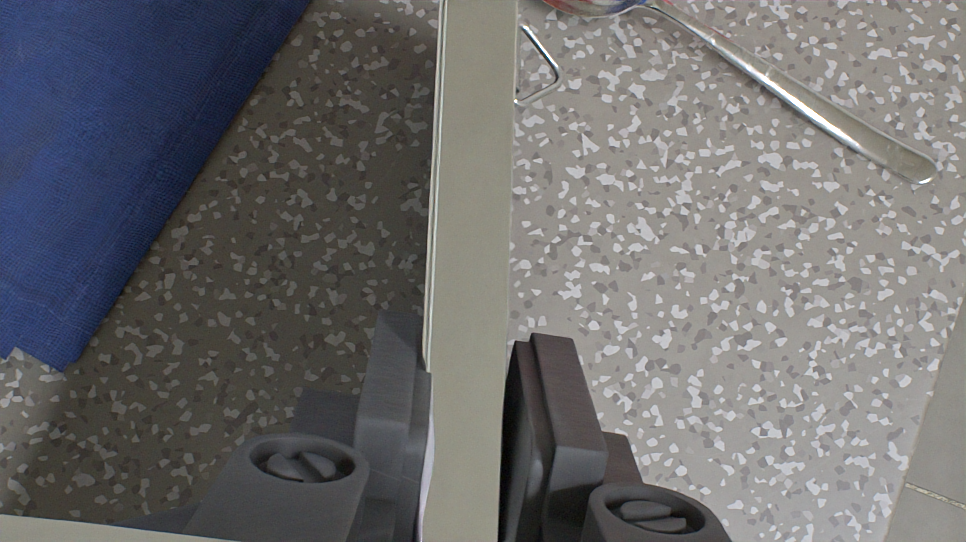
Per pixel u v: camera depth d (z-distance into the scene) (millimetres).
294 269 336
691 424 330
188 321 332
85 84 342
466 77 145
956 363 1265
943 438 1247
